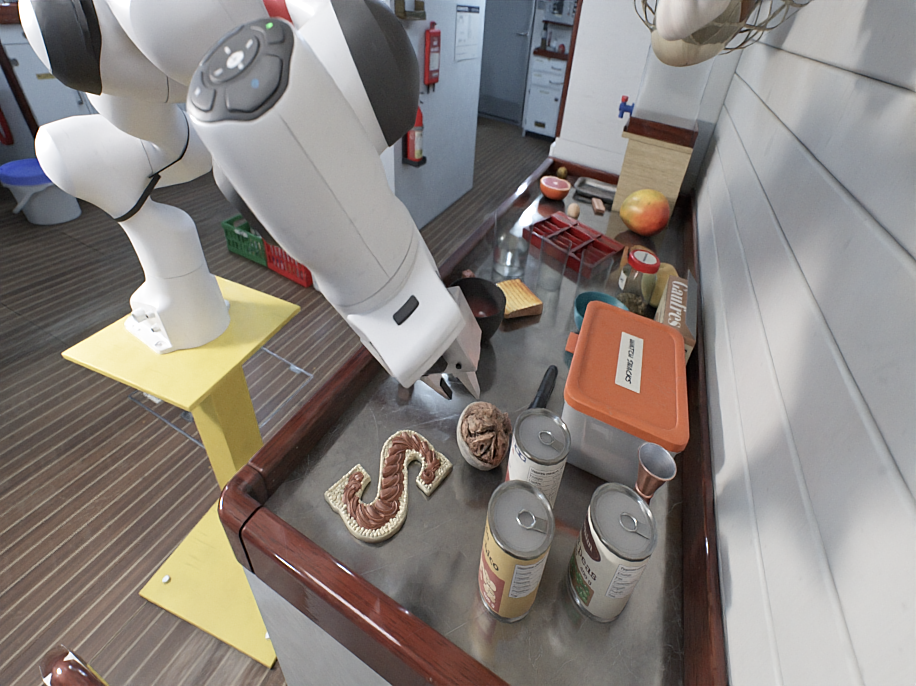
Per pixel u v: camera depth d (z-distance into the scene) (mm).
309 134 217
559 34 5383
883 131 368
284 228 241
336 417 611
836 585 272
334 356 2083
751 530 395
